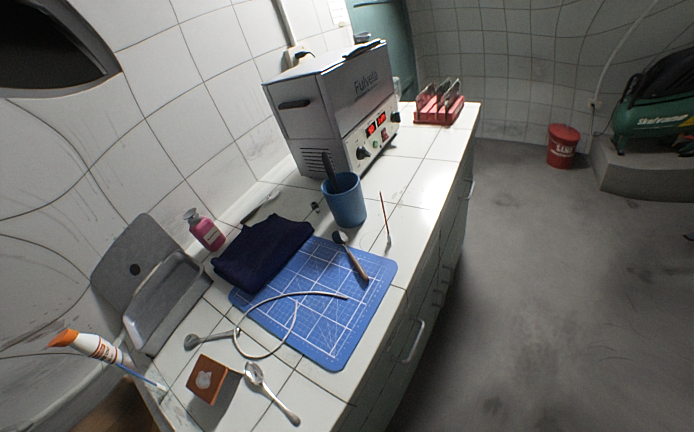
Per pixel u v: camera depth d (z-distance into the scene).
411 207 0.531
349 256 0.465
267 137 0.812
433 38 1.728
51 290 0.324
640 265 0.865
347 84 0.512
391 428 0.836
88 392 0.347
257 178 0.818
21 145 0.277
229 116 0.674
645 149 1.116
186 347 0.412
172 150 0.559
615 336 0.714
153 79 0.454
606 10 0.966
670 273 0.802
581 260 1.065
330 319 0.390
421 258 0.440
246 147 0.752
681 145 1.031
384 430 0.758
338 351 0.348
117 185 0.452
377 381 0.428
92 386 0.355
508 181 1.658
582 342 0.779
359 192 0.486
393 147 0.739
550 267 1.118
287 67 0.800
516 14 1.212
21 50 0.293
